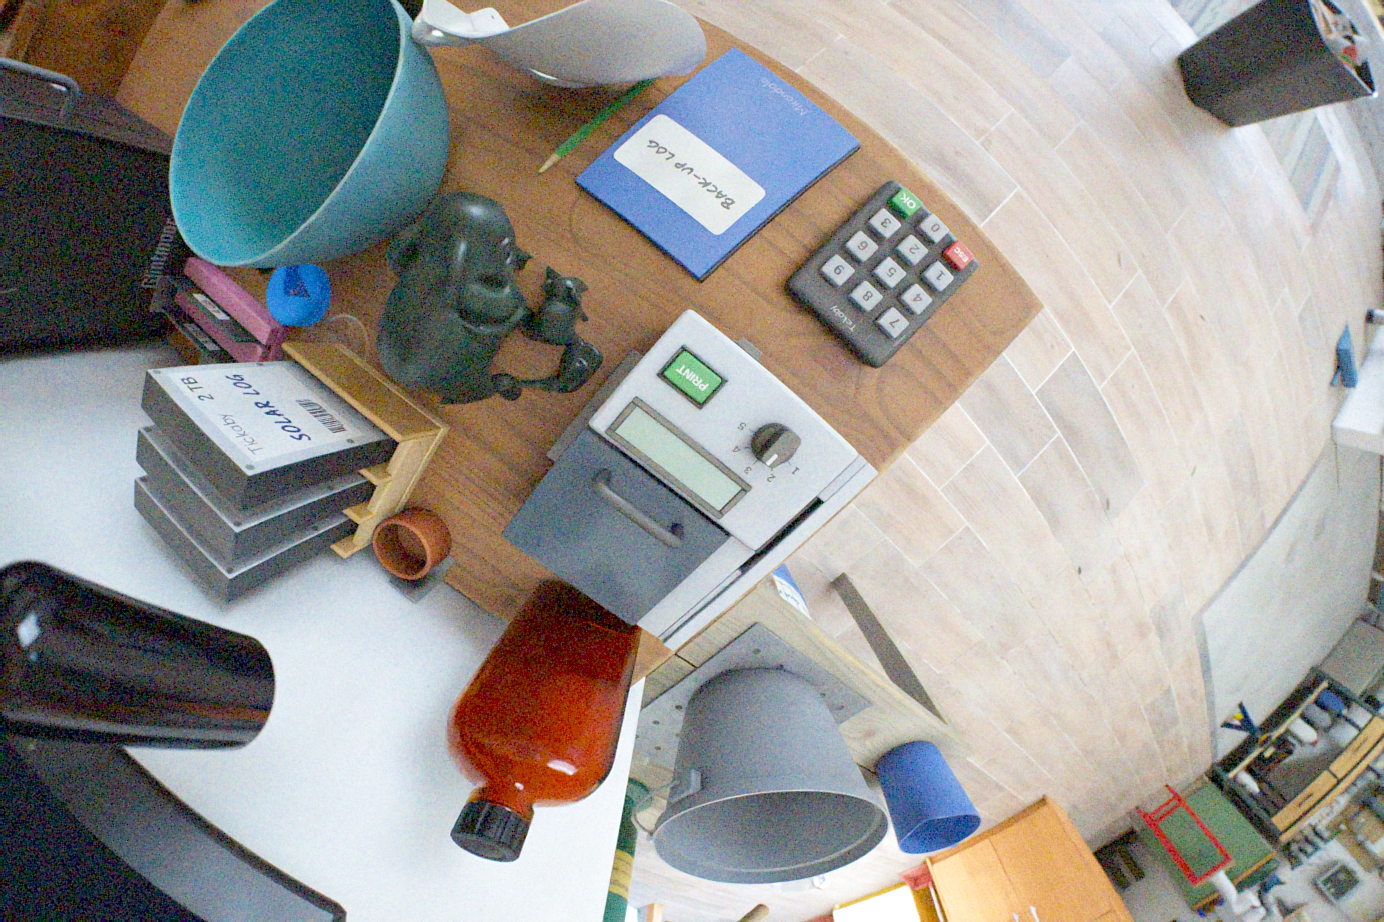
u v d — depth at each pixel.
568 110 0.194
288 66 0.117
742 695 0.419
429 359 0.173
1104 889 0.938
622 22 0.089
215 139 0.124
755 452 0.202
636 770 0.571
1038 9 0.383
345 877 0.135
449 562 0.332
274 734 0.165
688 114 0.185
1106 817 1.668
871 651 1.206
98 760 0.064
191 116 0.101
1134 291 0.692
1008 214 0.690
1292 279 0.483
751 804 0.454
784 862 0.375
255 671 0.072
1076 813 1.621
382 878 0.146
